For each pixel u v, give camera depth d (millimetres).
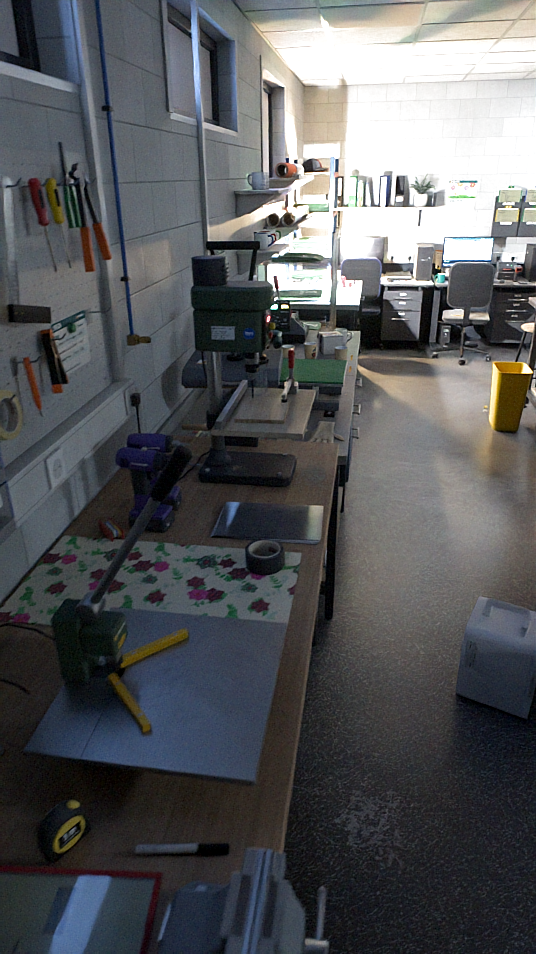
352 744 2216
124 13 2031
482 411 5289
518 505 3789
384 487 4030
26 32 1656
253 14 3733
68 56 1710
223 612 1456
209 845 939
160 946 768
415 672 2532
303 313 5002
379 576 3140
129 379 2124
